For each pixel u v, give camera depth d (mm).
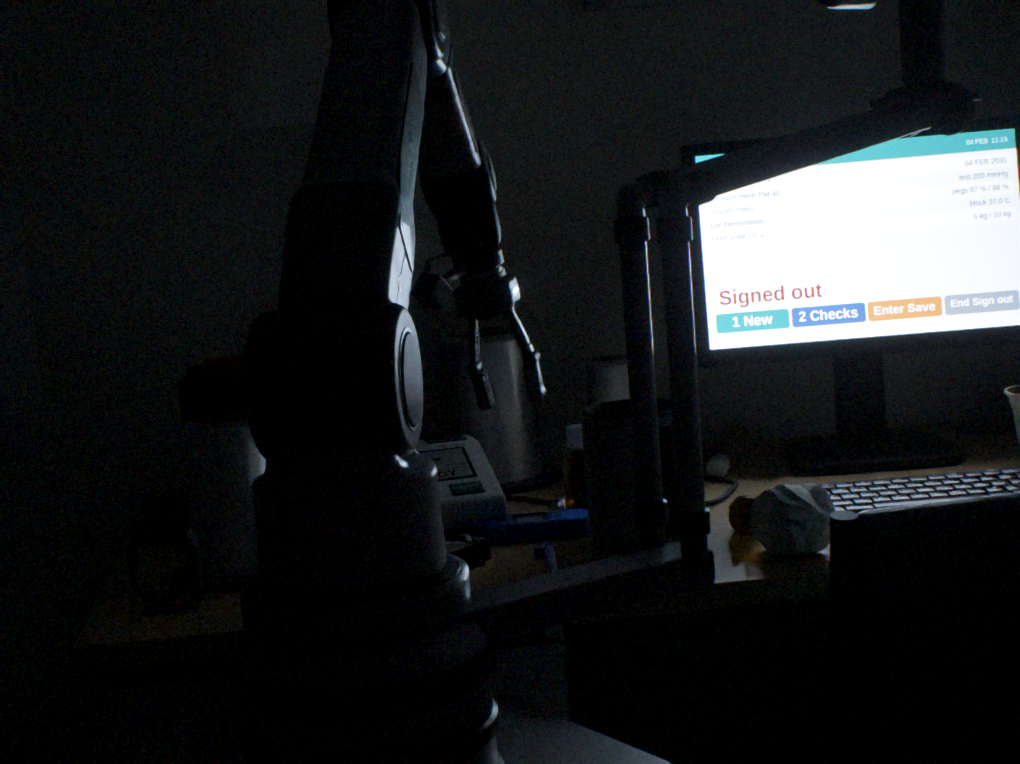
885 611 1349
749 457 2066
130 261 2118
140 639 1517
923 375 2189
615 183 2133
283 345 1024
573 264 2146
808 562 1573
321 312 1040
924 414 2197
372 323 1020
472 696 1045
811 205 1946
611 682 2132
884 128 1202
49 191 2101
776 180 1948
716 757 2154
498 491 1793
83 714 2204
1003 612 1363
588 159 2127
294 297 1062
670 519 1655
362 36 1213
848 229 1944
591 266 2147
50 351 2131
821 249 1947
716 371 2175
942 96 1230
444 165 1479
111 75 2083
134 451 2155
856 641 1345
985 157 1932
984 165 1933
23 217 2104
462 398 1990
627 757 1329
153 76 2086
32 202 2102
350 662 1010
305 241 1080
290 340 1024
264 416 1023
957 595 1353
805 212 1947
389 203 1088
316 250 1075
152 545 1571
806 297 1949
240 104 2095
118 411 2146
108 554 2173
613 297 2155
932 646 1363
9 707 2198
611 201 2136
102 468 2156
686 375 1123
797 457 1972
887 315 1944
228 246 2122
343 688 1007
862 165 1942
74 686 2197
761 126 2131
